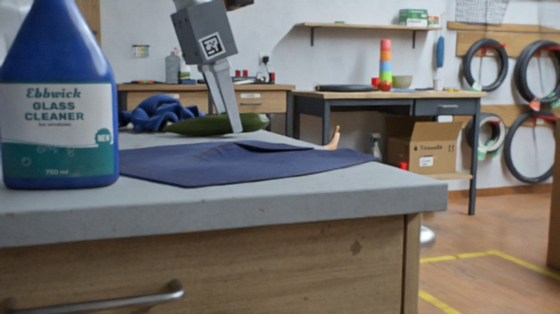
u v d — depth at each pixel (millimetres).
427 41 4677
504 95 4996
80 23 577
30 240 505
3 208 506
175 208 543
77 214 515
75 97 571
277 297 626
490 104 4939
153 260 575
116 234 528
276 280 623
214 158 758
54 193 568
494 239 3769
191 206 548
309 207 588
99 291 562
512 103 5036
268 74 4239
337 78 4461
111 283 565
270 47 4253
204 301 599
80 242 550
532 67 5055
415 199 629
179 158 764
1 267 530
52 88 566
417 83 4699
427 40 4676
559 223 3182
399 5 4552
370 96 3944
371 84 4251
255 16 4185
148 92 3579
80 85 571
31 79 563
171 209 542
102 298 564
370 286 662
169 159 760
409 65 4652
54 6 565
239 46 4176
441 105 4177
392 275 670
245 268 609
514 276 3092
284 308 630
